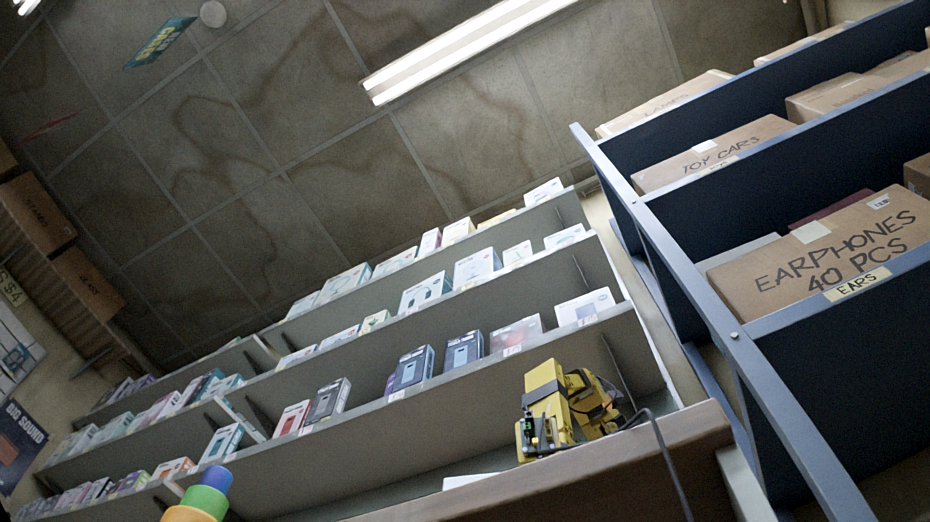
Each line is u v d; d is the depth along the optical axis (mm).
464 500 375
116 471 1702
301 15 1847
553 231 1581
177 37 1748
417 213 2253
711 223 939
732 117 1262
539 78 1969
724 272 753
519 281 1282
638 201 929
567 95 2001
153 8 1811
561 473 355
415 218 2265
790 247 721
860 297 510
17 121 2006
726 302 718
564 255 1245
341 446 1105
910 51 1090
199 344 2624
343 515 1148
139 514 1280
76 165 2122
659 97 1522
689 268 693
